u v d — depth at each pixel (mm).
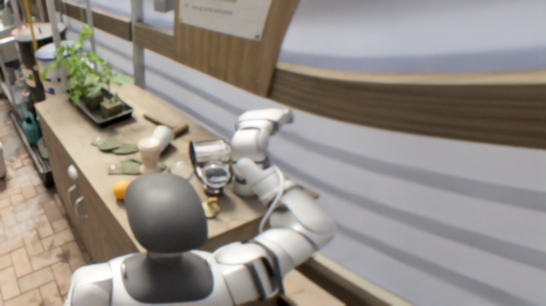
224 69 1183
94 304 573
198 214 433
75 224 1967
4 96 4256
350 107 882
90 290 571
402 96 820
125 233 998
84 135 1474
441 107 797
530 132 765
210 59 1234
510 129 772
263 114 721
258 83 1064
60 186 2019
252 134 661
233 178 1001
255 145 654
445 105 794
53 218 2277
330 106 913
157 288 526
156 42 1558
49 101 1848
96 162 1291
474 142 796
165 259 517
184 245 428
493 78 769
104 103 1517
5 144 3255
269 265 576
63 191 1969
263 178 662
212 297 519
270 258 551
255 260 543
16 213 2405
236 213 952
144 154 1033
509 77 764
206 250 948
